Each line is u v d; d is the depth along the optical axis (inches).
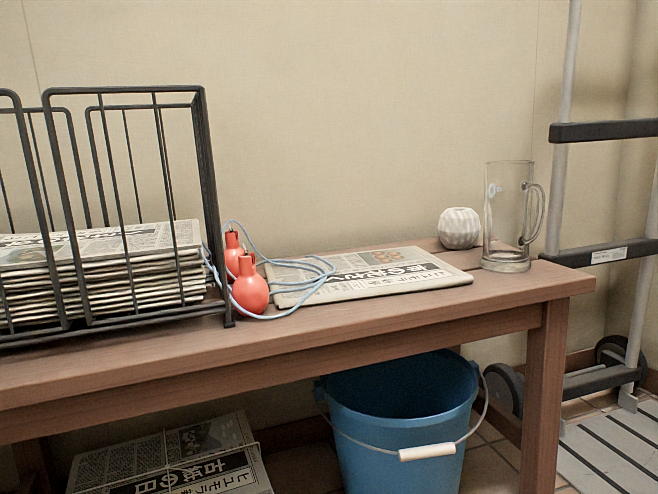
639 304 38.68
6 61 26.33
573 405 41.63
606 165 42.56
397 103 34.58
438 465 27.33
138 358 18.79
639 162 41.30
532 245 41.79
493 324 25.27
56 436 31.80
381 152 35.03
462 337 24.76
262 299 22.12
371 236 36.30
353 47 32.59
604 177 42.80
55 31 26.77
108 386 18.26
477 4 34.94
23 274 18.65
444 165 37.04
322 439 38.65
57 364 18.65
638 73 40.33
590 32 38.80
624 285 44.34
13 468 31.33
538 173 40.24
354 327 21.32
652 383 42.59
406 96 34.70
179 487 25.40
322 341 20.94
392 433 26.08
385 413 35.85
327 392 28.56
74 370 18.07
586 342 46.83
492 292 24.04
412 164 36.10
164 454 28.18
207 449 28.42
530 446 28.81
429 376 34.39
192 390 20.46
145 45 28.40
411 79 34.53
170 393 20.16
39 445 28.74
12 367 18.61
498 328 25.45
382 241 36.72
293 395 37.15
